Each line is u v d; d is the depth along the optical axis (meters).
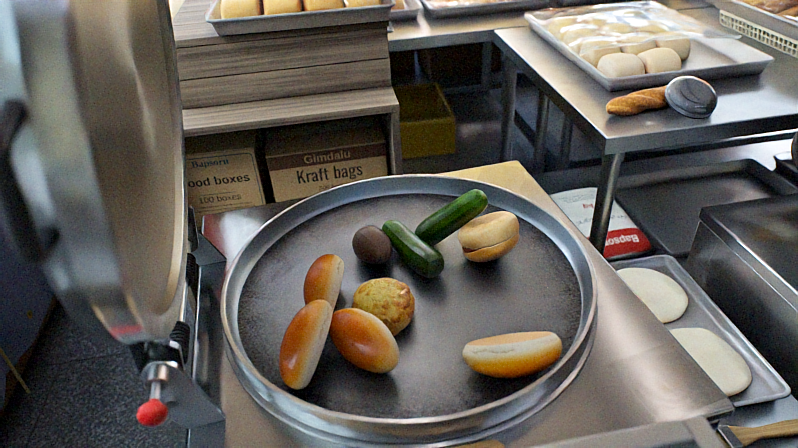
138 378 1.571
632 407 0.693
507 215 0.880
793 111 1.146
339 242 0.982
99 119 0.458
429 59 2.681
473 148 2.166
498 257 0.878
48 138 0.363
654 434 0.500
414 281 0.889
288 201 1.121
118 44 0.547
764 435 0.872
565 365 0.701
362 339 0.713
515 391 0.707
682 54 1.376
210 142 1.397
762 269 1.028
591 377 0.733
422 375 0.736
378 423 0.643
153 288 0.625
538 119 1.946
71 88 0.357
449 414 0.685
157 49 0.786
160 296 0.663
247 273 0.923
